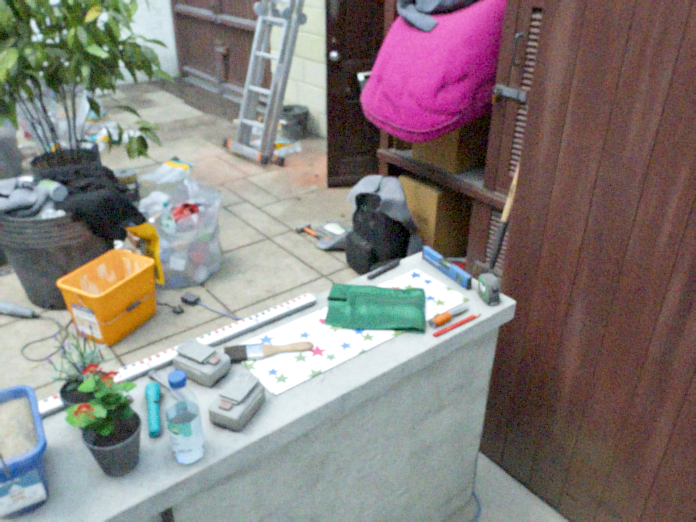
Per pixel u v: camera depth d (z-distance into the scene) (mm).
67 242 2991
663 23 1368
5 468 1014
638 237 1571
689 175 1423
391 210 3238
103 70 3629
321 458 1502
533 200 1799
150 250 3264
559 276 1808
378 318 1634
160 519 1235
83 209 2963
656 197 1502
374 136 4252
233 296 3331
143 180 4777
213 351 1427
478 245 3217
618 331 1704
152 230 3195
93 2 3513
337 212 4286
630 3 1412
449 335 1590
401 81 2957
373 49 4216
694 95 1362
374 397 1539
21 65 3433
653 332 1626
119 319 2927
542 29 1609
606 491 1915
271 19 4856
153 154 5308
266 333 1588
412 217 3622
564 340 1866
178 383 1127
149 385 1367
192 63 7592
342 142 4506
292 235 3972
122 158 5219
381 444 1646
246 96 5110
